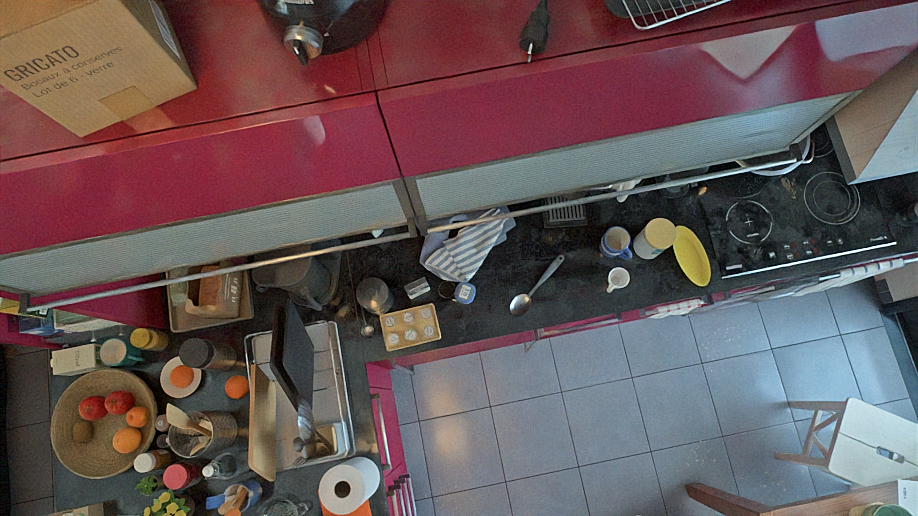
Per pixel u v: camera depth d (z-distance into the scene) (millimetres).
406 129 904
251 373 1699
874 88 1194
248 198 1038
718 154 1322
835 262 1920
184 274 1883
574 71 835
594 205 1973
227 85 821
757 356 2755
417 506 2632
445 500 2635
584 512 2617
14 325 1696
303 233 1285
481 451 2679
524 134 1007
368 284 1793
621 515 2612
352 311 1907
